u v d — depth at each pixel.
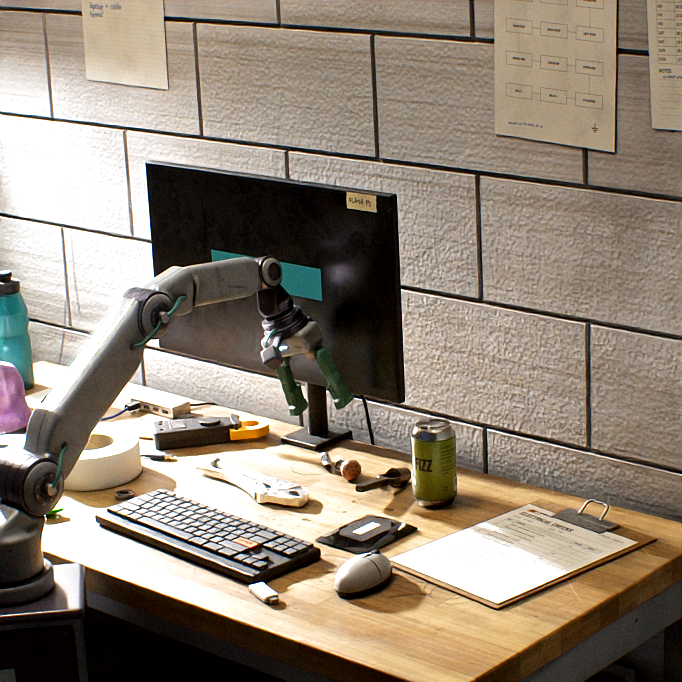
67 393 2.620
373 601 2.560
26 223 3.686
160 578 2.667
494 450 3.025
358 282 2.904
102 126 3.478
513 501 2.879
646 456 2.827
